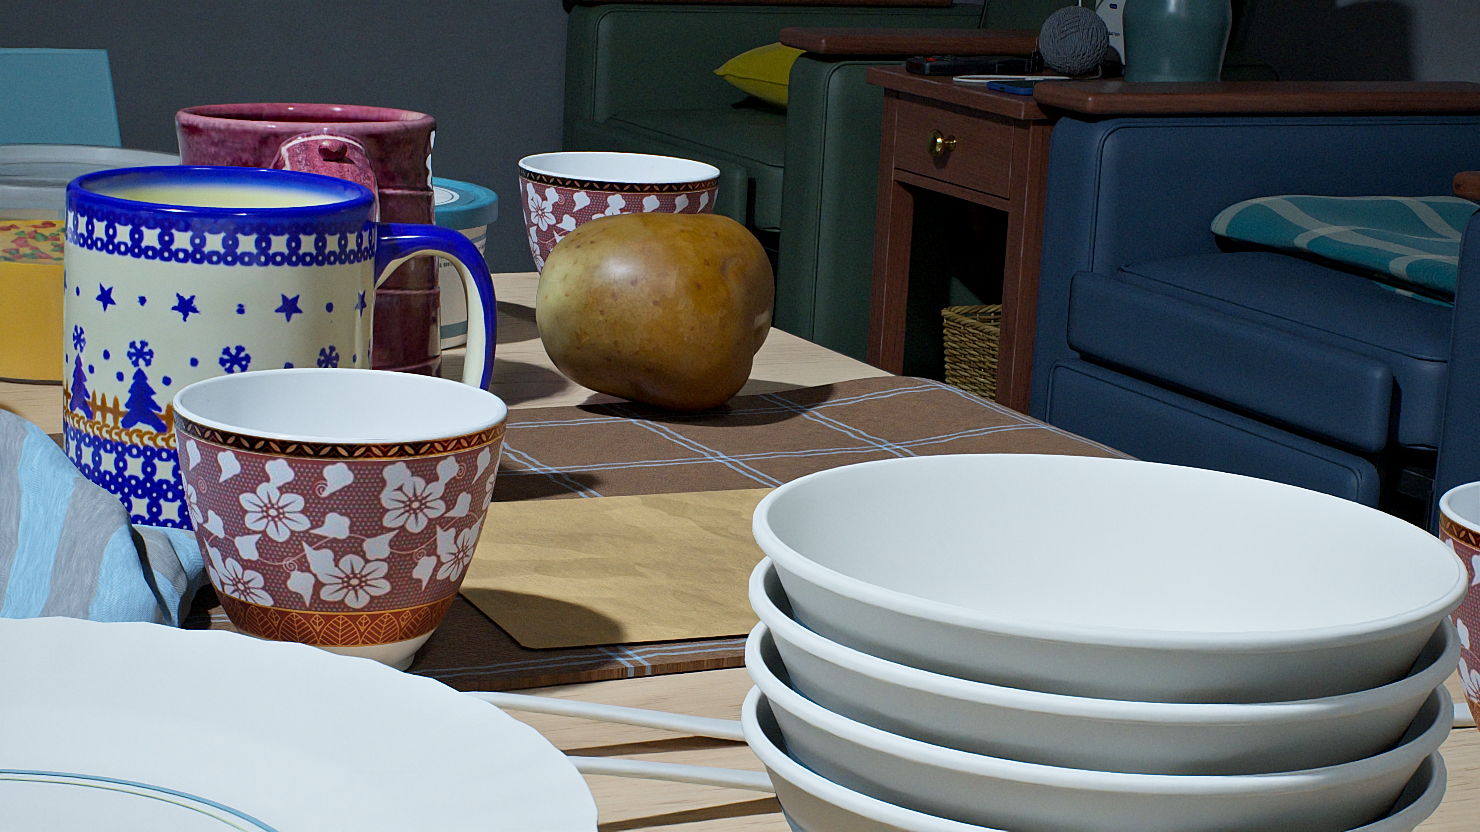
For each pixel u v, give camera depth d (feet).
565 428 3.485
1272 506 2.104
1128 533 2.140
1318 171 11.863
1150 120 11.503
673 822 2.245
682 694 2.553
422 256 3.464
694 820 2.252
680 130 14.586
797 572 1.834
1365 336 10.161
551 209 4.034
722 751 2.412
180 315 2.844
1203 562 2.118
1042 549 2.139
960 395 3.714
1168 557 2.128
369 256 2.961
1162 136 11.497
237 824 1.844
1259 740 1.757
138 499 2.892
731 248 3.529
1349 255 10.746
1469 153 12.213
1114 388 11.004
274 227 2.845
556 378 3.805
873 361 12.942
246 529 2.418
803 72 13.317
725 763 2.384
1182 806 1.753
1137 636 1.719
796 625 1.851
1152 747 1.748
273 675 1.991
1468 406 9.617
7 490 2.622
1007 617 1.736
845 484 2.077
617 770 2.204
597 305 3.467
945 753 1.765
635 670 2.587
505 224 15.839
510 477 3.229
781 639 1.885
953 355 12.769
